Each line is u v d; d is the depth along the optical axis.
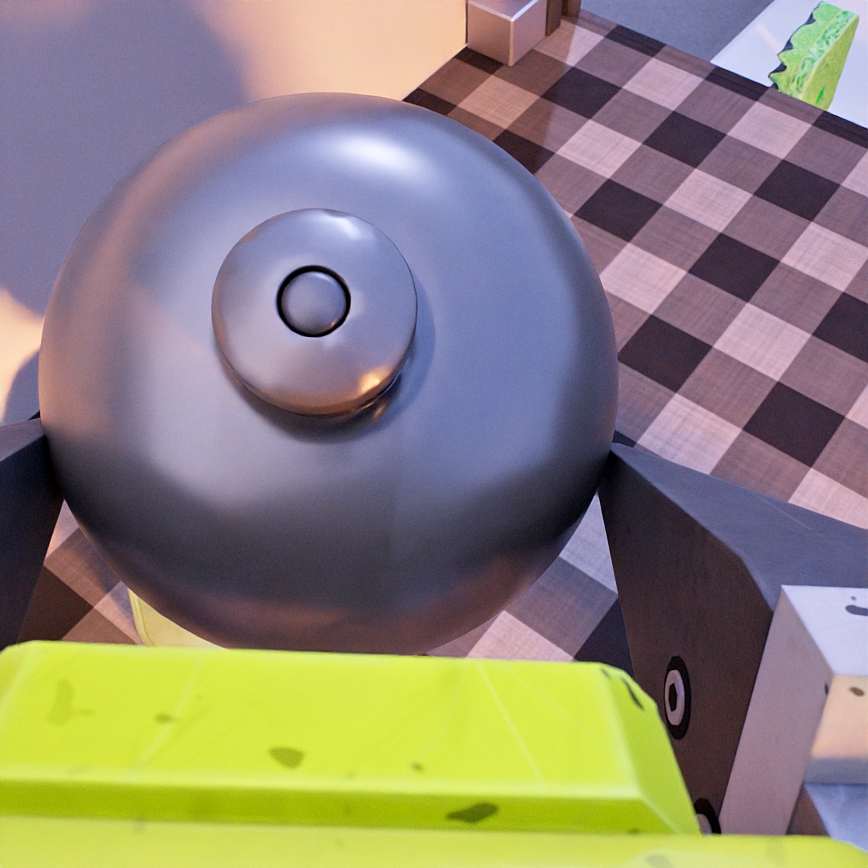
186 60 0.507
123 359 0.117
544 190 0.130
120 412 0.116
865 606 0.082
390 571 0.115
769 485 0.507
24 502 0.119
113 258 0.120
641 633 0.121
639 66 0.684
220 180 0.120
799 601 0.082
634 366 0.550
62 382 0.120
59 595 0.488
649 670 0.117
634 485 0.127
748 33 0.959
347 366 0.104
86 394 0.118
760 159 0.632
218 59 0.524
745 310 0.568
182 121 0.525
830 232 0.597
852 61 0.931
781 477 0.509
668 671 0.110
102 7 0.451
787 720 0.081
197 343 0.116
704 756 0.098
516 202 0.124
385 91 0.655
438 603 0.119
